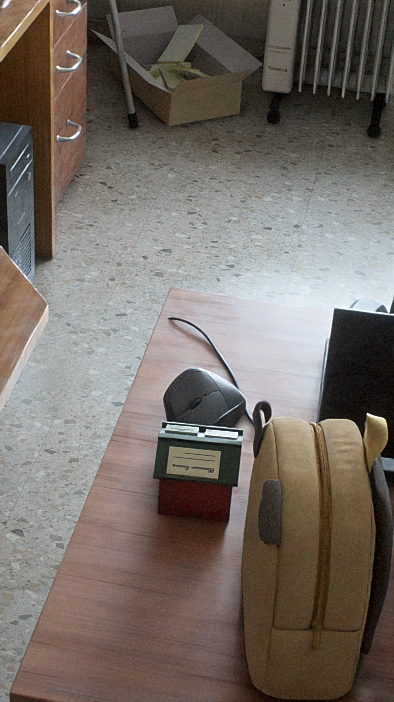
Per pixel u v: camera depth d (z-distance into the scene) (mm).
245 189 3642
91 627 1340
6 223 2899
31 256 3136
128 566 1412
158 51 4257
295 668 1208
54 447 2719
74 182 3621
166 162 3743
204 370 1615
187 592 1386
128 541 1443
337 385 1438
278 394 1669
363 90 3953
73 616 1351
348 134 3948
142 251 3352
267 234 3453
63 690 1274
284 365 1720
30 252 3125
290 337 1771
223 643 1333
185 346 1742
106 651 1316
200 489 1452
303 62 3890
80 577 1395
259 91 4157
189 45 4155
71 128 3531
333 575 1158
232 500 1505
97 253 3332
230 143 3859
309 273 3311
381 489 1167
